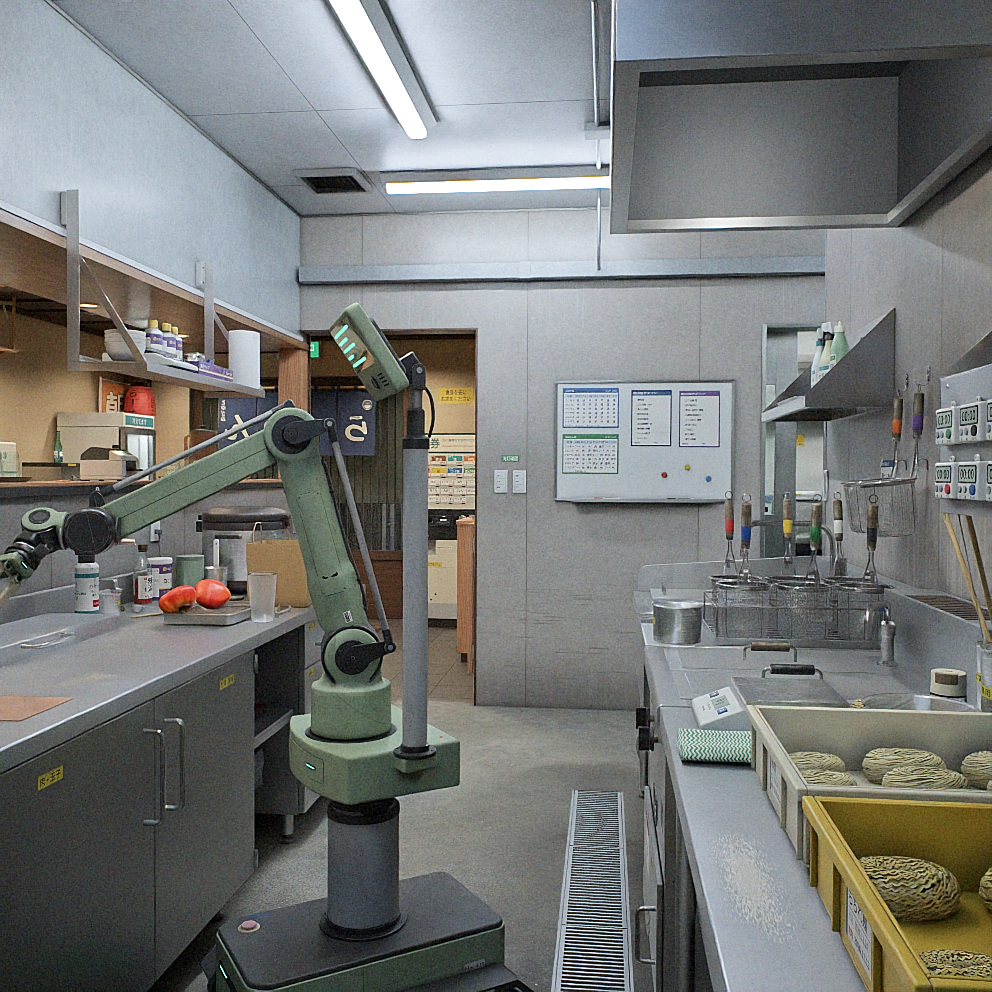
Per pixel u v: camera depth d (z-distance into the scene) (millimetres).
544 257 4997
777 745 1217
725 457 4898
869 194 2752
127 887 1959
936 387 2438
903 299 2715
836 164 2761
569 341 4990
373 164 4294
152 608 3138
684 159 2810
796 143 2772
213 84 3421
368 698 2023
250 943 2015
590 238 4968
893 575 2791
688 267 4835
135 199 3348
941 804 1001
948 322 2356
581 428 4979
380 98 3540
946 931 907
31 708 1791
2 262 3092
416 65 3253
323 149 4099
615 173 2275
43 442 7085
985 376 1372
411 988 2002
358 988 1944
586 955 2454
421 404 1926
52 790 1690
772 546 5027
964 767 1338
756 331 4880
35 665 2199
